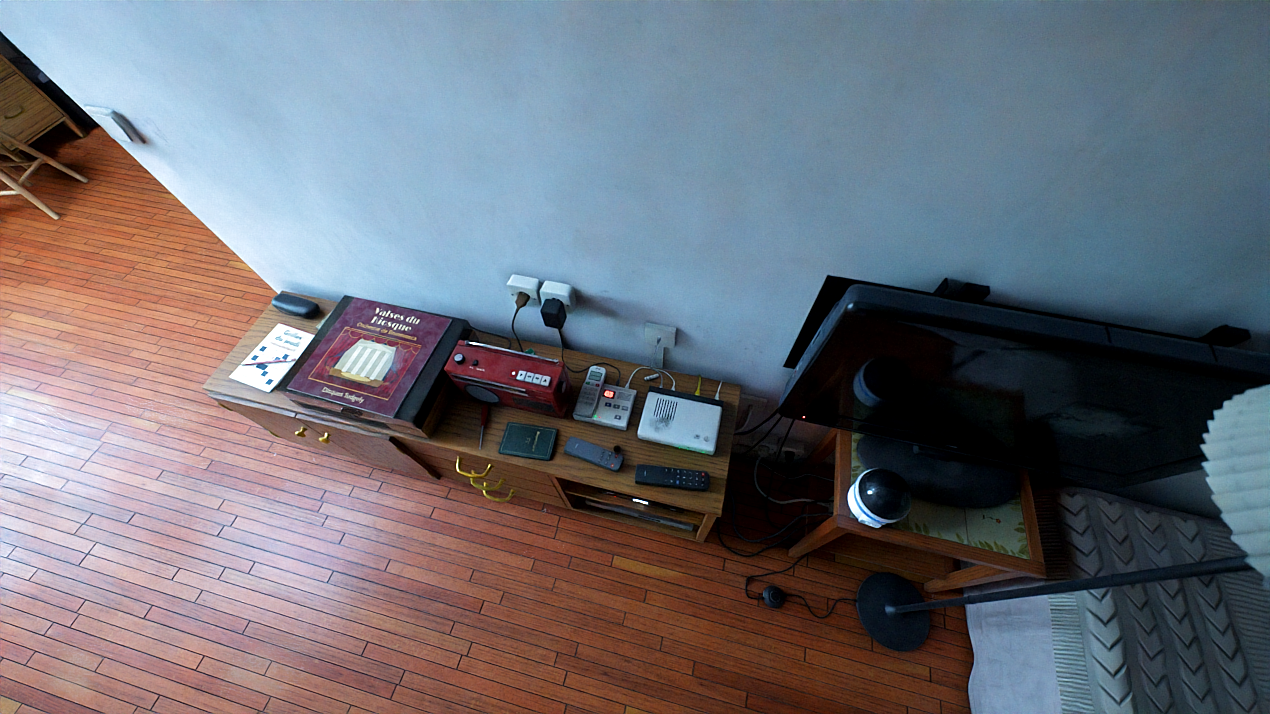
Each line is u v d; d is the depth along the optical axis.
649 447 1.270
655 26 0.648
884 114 0.672
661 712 1.412
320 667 1.481
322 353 1.285
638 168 0.850
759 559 1.631
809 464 1.627
